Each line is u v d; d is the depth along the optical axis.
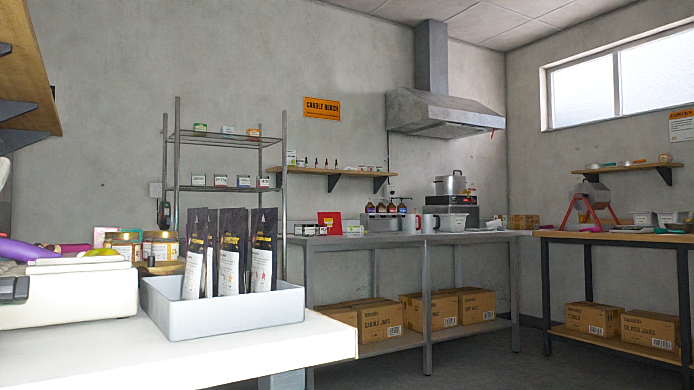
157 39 2.589
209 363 0.390
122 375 0.354
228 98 2.795
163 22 2.611
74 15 2.373
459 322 3.141
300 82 3.068
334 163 3.182
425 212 3.482
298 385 0.455
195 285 0.465
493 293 3.279
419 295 3.131
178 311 0.428
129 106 2.494
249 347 0.410
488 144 4.053
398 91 3.309
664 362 2.490
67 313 0.488
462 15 3.423
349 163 3.250
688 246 2.401
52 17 2.320
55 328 0.484
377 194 3.370
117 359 0.377
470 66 3.974
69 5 2.363
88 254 0.774
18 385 0.320
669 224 2.634
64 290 0.487
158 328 0.480
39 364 0.365
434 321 2.978
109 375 0.349
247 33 2.882
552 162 3.779
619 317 2.969
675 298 2.971
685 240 2.367
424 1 3.194
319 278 3.076
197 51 2.707
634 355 2.627
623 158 3.277
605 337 2.897
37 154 2.259
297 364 0.434
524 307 3.992
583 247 3.528
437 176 3.440
